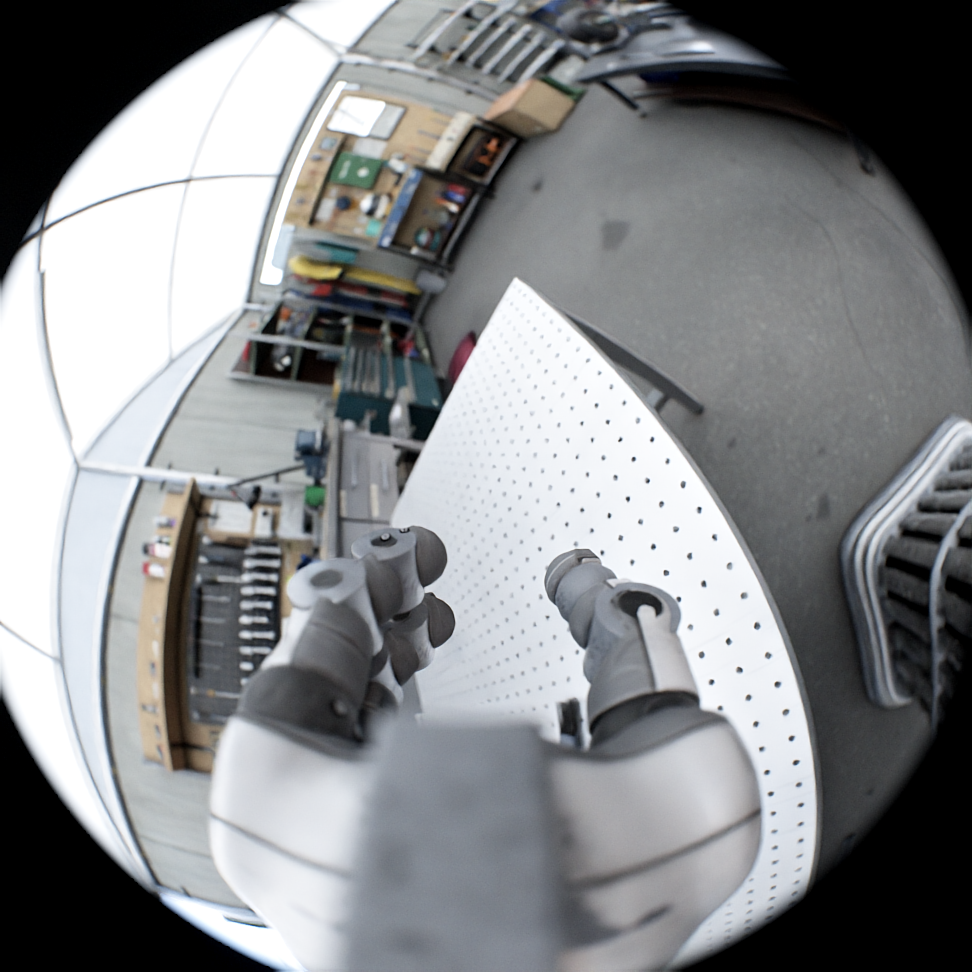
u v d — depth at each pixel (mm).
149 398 1569
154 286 1195
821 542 469
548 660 335
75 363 691
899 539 174
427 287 2919
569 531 337
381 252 2634
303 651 53
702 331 796
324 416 2039
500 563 441
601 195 1131
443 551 109
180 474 1435
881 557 225
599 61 407
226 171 1090
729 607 179
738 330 682
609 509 294
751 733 129
